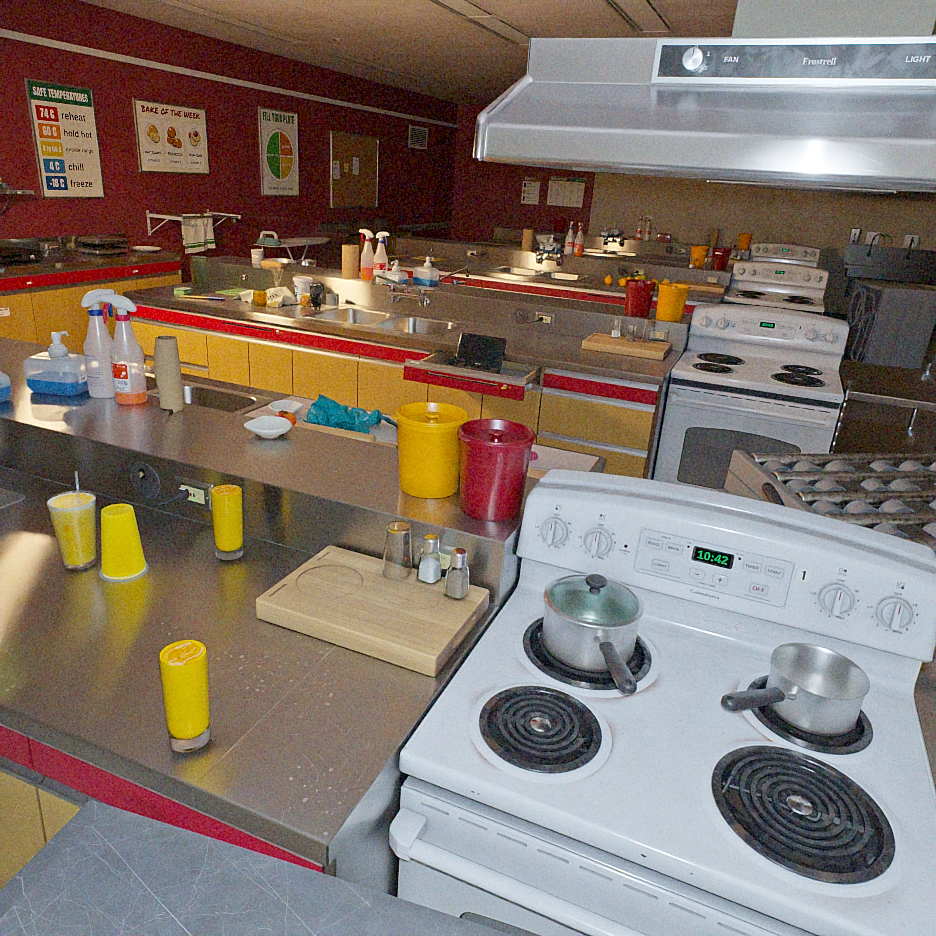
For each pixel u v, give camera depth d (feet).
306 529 5.454
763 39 3.099
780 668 4.329
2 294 16.804
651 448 11.714
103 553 4.975
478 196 41.639
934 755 8.319
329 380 13.702
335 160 30.882
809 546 4.389
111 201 21.293
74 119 19.730
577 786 3.572
